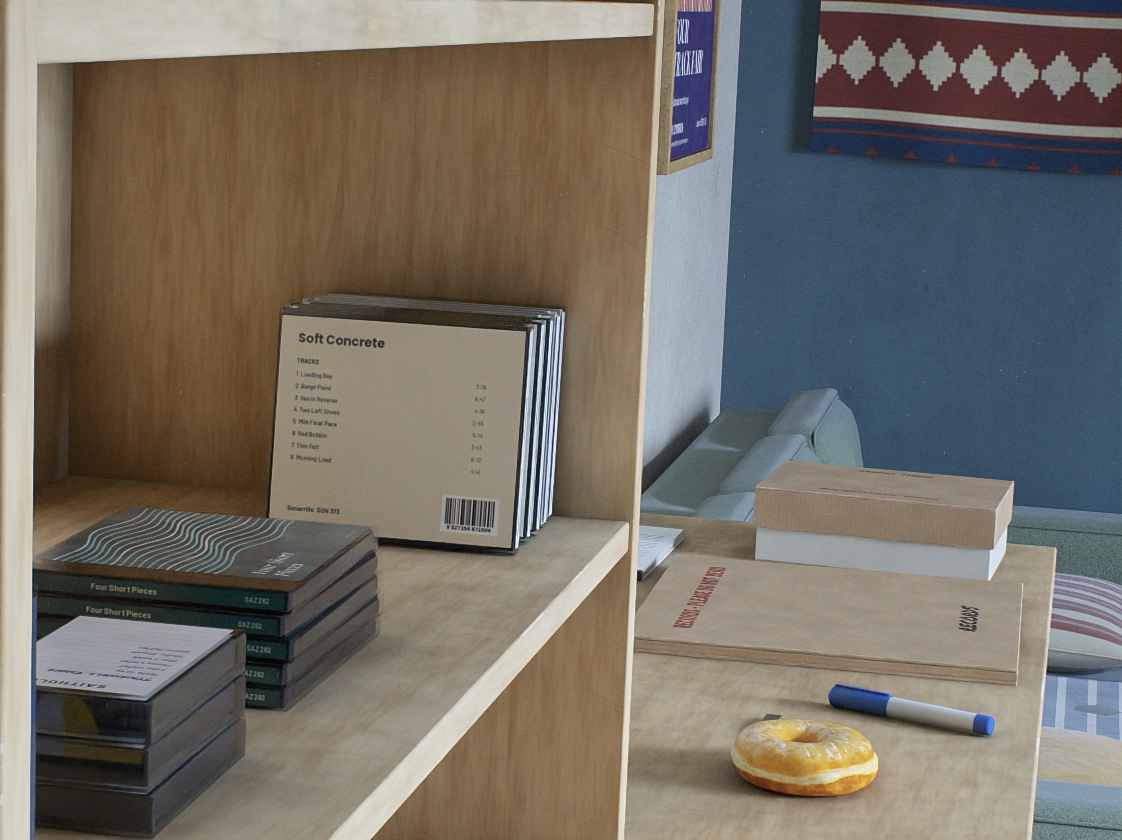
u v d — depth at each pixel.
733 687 2.077
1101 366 4.526
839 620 2.258
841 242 4.586
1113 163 4.447
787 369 4.640
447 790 1.567
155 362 1.564
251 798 0.975
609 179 1.490
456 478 1.414
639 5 1.422
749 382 4.658
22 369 0.620
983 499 2.518
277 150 1.528
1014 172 4.506
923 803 1.796
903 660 2.134
